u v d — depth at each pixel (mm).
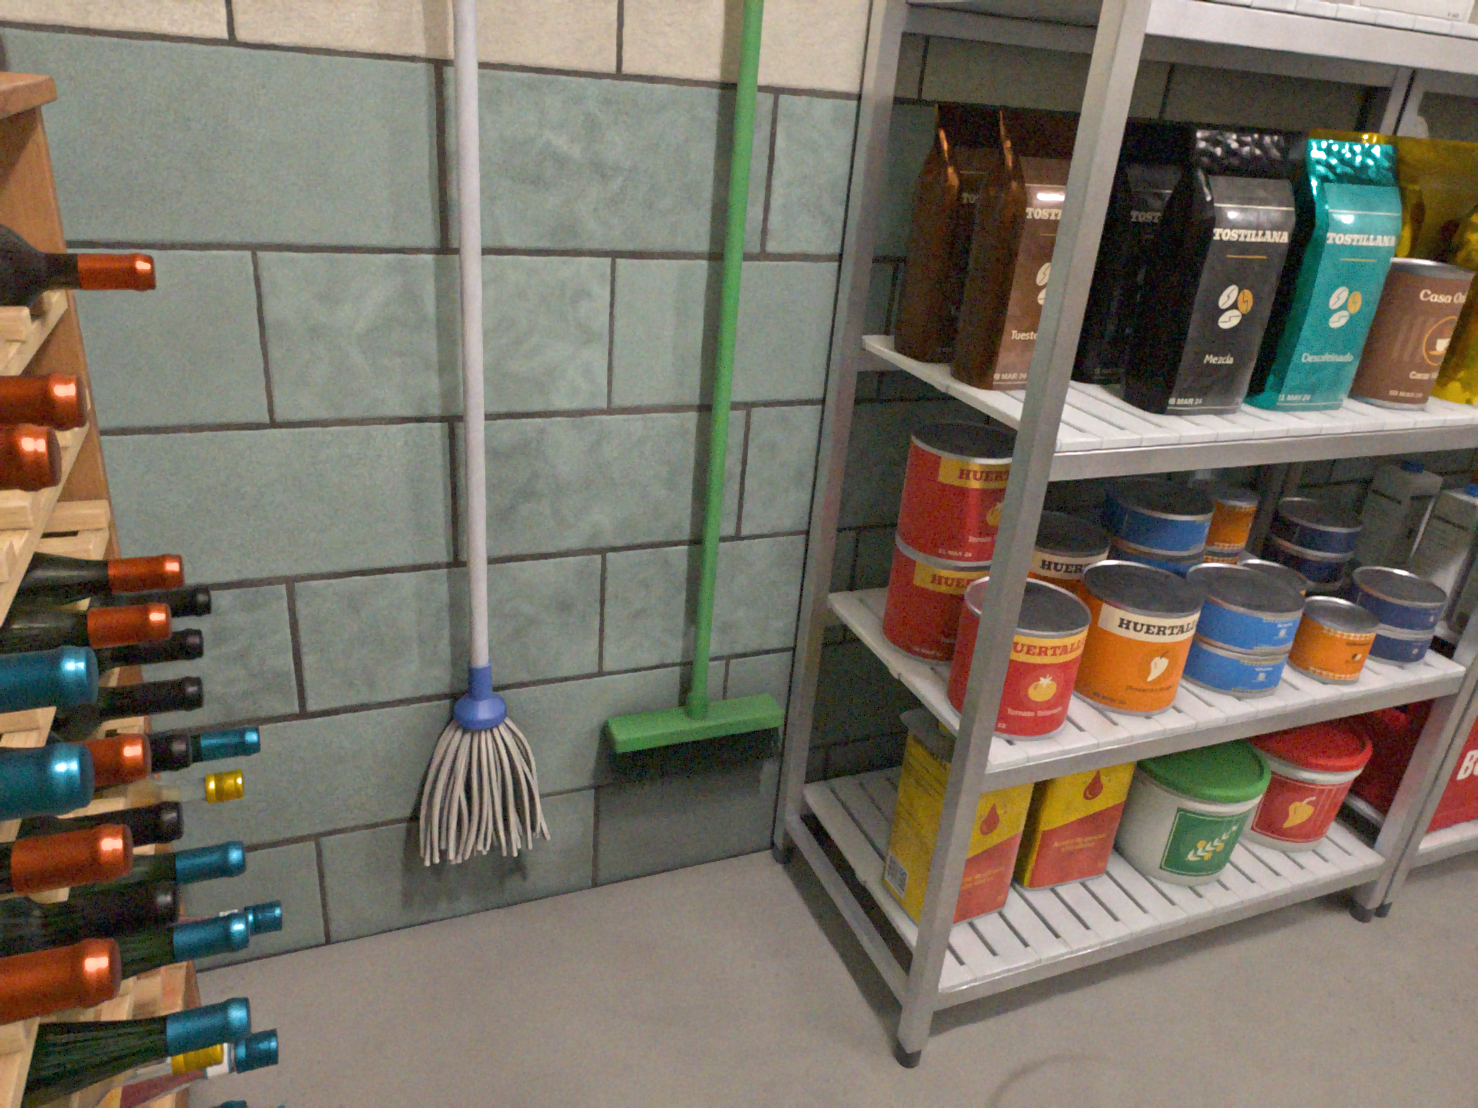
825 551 1538
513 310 1261
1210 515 1515
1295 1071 1475
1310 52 990
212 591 1262
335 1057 1371
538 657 1473
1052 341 1015
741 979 1544
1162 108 1492
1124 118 939
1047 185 1149
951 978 1397
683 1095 1362
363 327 1204
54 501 877
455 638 1412
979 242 1195
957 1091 1401
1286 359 1221
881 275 1431
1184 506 1533
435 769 1423
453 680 1437
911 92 1339
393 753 1448
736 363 1402
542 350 1295
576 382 1328
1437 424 1291
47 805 459
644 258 1296
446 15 1107
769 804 1762
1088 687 1367
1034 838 1526
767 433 1465
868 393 1501
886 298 1448
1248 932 1719
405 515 1315
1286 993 1606
